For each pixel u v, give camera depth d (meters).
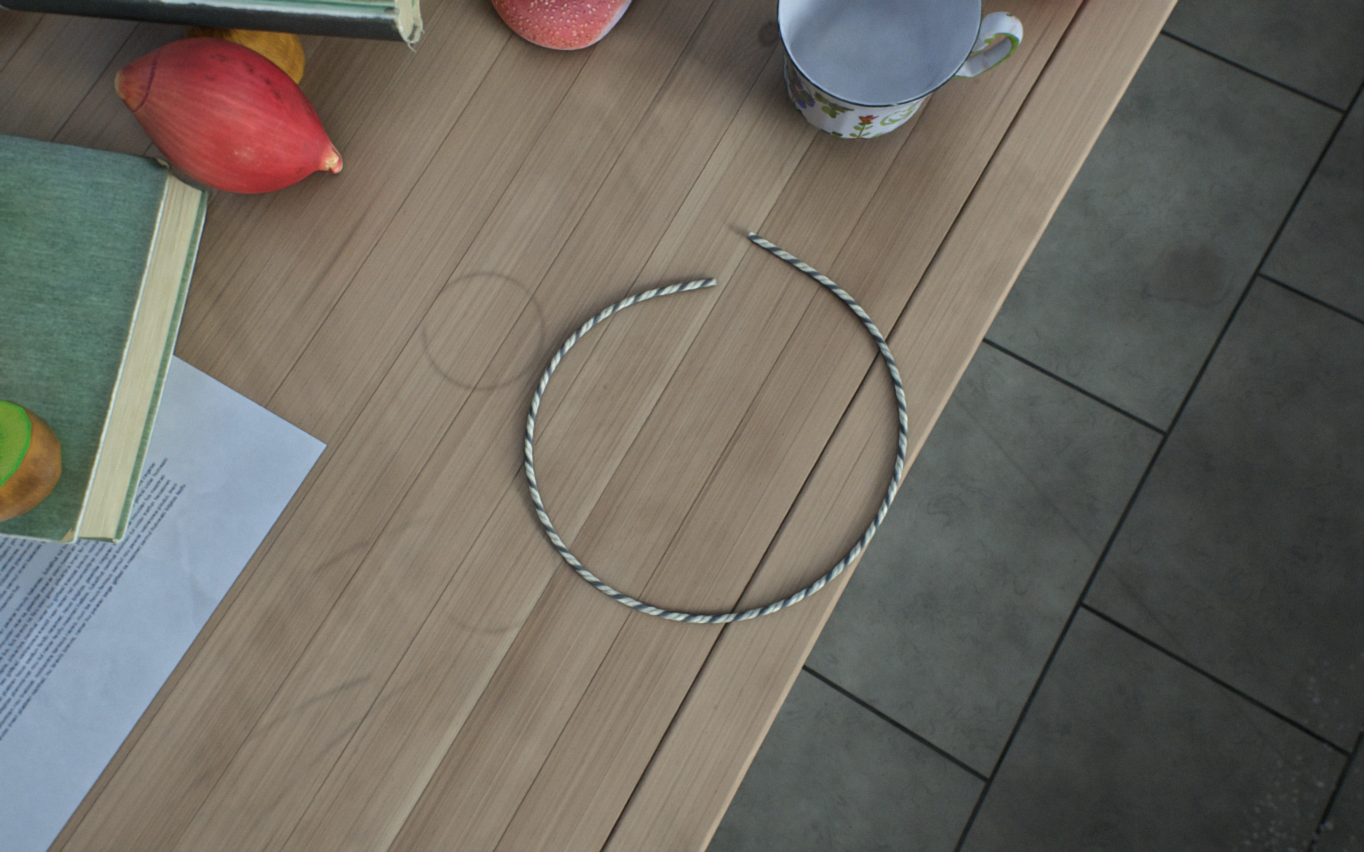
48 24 0.477
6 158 0.427
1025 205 0.449
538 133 0.462
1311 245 1.376
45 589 0.428
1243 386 1.344
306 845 0.408
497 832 0.406
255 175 0.417
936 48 0.429
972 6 0.398
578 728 0.412
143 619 0.425
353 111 0.466
